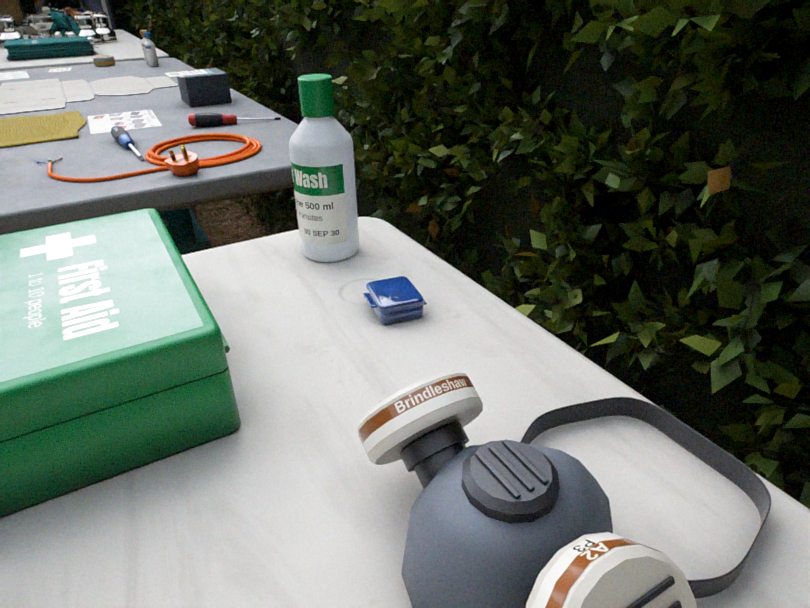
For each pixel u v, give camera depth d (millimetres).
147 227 521
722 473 369
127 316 384
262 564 320
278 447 399
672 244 744
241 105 1470
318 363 485
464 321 539
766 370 676
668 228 797
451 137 1178
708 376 835
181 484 371
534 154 909
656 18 580
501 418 421
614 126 862
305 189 610
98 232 513
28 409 328
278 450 396
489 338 513
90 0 5419
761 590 301
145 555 326
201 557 324
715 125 725
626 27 636
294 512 350
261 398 446
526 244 1122
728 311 779
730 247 739
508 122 911
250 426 418
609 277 903
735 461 358
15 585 311
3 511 348
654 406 403
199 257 673
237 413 408
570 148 800
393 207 1369
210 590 307
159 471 381
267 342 514
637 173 768
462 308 560
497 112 988
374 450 315
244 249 691
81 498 363
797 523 337
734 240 716
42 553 328
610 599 211
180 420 383
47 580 313
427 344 507
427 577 270
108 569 319
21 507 353
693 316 830
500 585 252
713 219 762
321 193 608
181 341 359
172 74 1454
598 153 839
